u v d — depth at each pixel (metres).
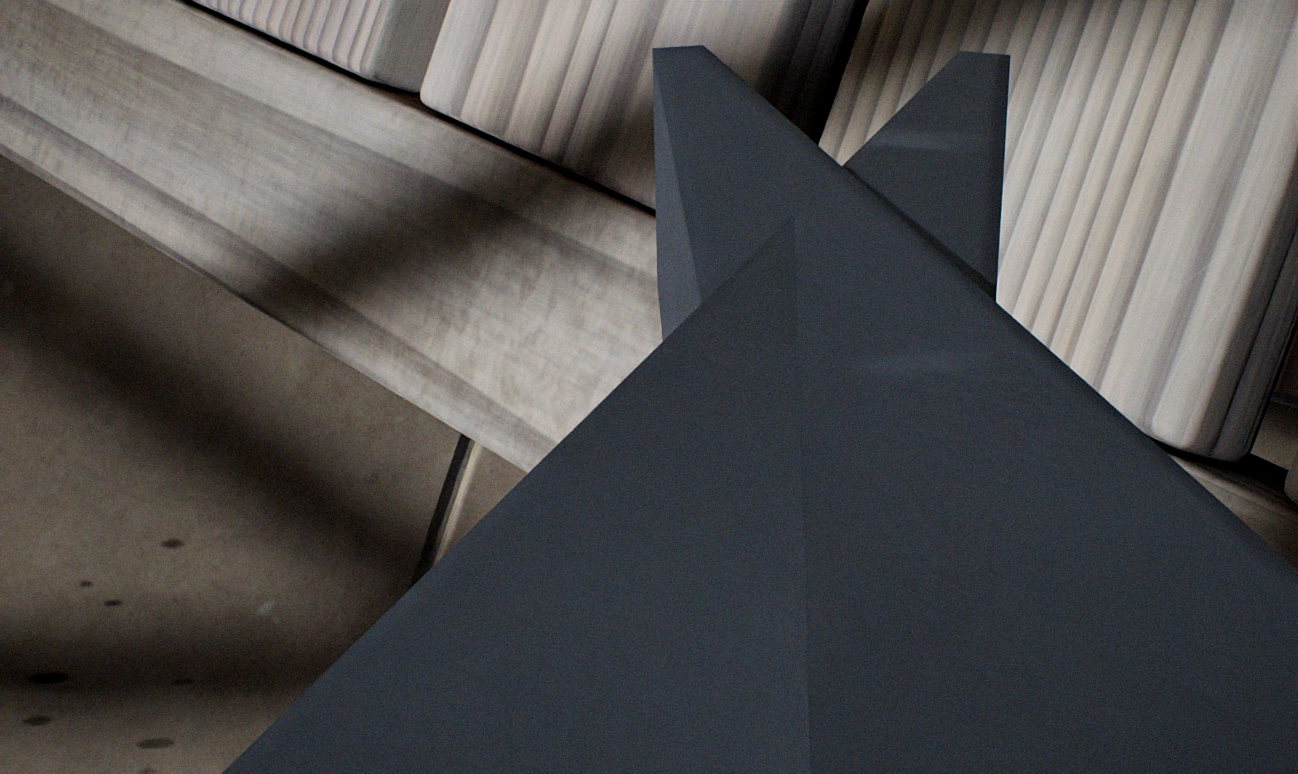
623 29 0.605
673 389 0.073
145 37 0.745
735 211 0.083
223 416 1.220
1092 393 0.073
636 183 0.593
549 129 0.617
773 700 0.062
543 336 0.603
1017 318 0.510
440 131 0.644
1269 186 0.475
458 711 0.061
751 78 0.573
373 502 1.273
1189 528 0.067
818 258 0.080
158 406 1.202
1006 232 0.516
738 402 0.073
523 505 0.068
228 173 0.704
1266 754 0.059
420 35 0.677
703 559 0.067
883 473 0.070
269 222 0.687
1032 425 0.071
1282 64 0.476
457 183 0.635
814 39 0.576
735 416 0.072
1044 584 0.065
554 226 0.607
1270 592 0.065
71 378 1.177
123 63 0.751
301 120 0.684
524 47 0.629
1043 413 0.072
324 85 0.680
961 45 0.532
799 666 0.063
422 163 0.645
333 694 0.062
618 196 0.608
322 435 1.249
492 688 0.062
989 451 0.071
